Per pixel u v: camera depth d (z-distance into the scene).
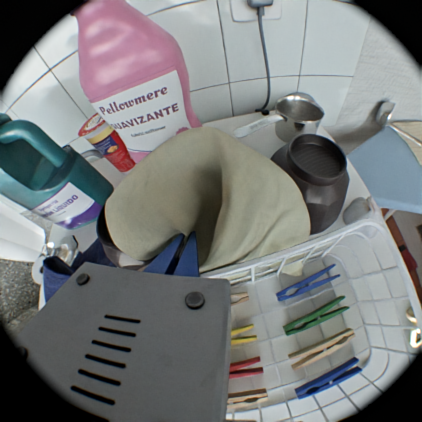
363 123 0.376
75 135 0.282
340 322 0.131
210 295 0.050
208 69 0.239
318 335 0.130
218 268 0.113
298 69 0.246
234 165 0.095
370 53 0.196
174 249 0.108
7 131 0.093
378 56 0.197
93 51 0.083
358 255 0.158
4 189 0.117
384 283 0.135
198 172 0.133
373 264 0.149
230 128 0.289
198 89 0.272
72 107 0.228
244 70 0.247
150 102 0.132
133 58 0.094
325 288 0.151
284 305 0.152
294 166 0.140
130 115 0.141
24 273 0.460
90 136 0.185
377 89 0.271
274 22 0.171
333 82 0.267
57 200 0.170
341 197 0.139
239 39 0.196
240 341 0.131
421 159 0.264
